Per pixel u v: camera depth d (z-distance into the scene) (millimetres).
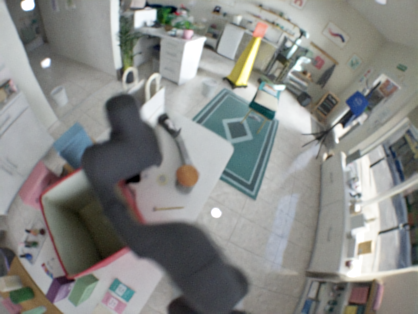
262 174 1807
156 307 881
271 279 1224
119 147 250
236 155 1834
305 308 981
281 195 1745
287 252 1407
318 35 2086
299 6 1758
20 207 768
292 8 1888
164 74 2130
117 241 482
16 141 648
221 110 2167
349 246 1057
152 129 297
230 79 2506
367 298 490
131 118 256
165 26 1605
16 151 677
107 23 1123
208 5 2598
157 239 204
